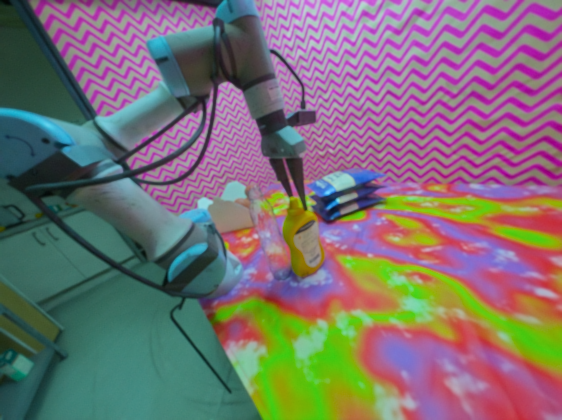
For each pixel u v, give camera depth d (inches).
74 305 73.22
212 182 39.67
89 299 74.24
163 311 56.98
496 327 9.91
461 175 23.77
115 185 9.44
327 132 34.96
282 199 37.38
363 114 28.93
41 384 45.48
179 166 35.07
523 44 16.60
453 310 11.19
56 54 22.94
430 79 21.85
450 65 20.24
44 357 45.99
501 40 17.30
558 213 15.67
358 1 23.32
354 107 29.43
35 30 21.72
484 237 15.47
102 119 11.25
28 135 7.14
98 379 42.71
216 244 12.79
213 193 40.17
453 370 8.88
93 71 26.16
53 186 7.10
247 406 31.28
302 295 15.10
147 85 30.24
